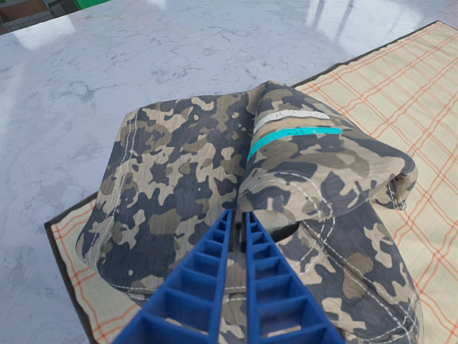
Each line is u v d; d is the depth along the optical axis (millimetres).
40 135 174
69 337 109
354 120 197
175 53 230
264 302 59
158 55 228
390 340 87
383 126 197
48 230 137
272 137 127
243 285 109
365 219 122
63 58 227
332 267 106
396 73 242
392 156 100
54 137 174
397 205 139
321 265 104
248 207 99
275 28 266
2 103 191
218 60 226
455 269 137
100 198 148
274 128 131
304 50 245
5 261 125
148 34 249
